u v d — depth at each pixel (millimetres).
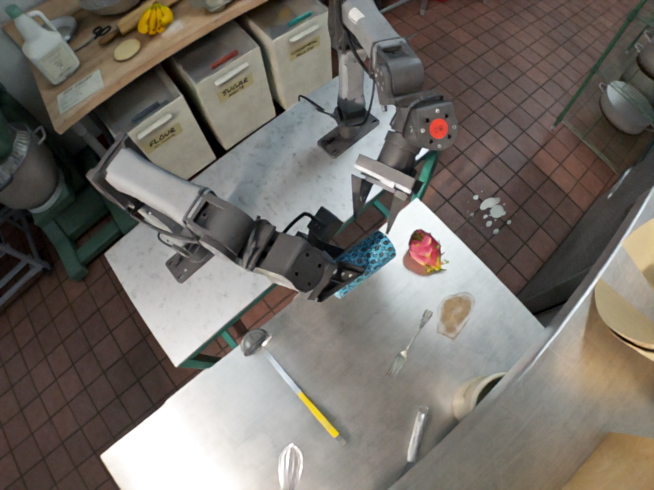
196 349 838
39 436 1502
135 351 1685
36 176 1264
